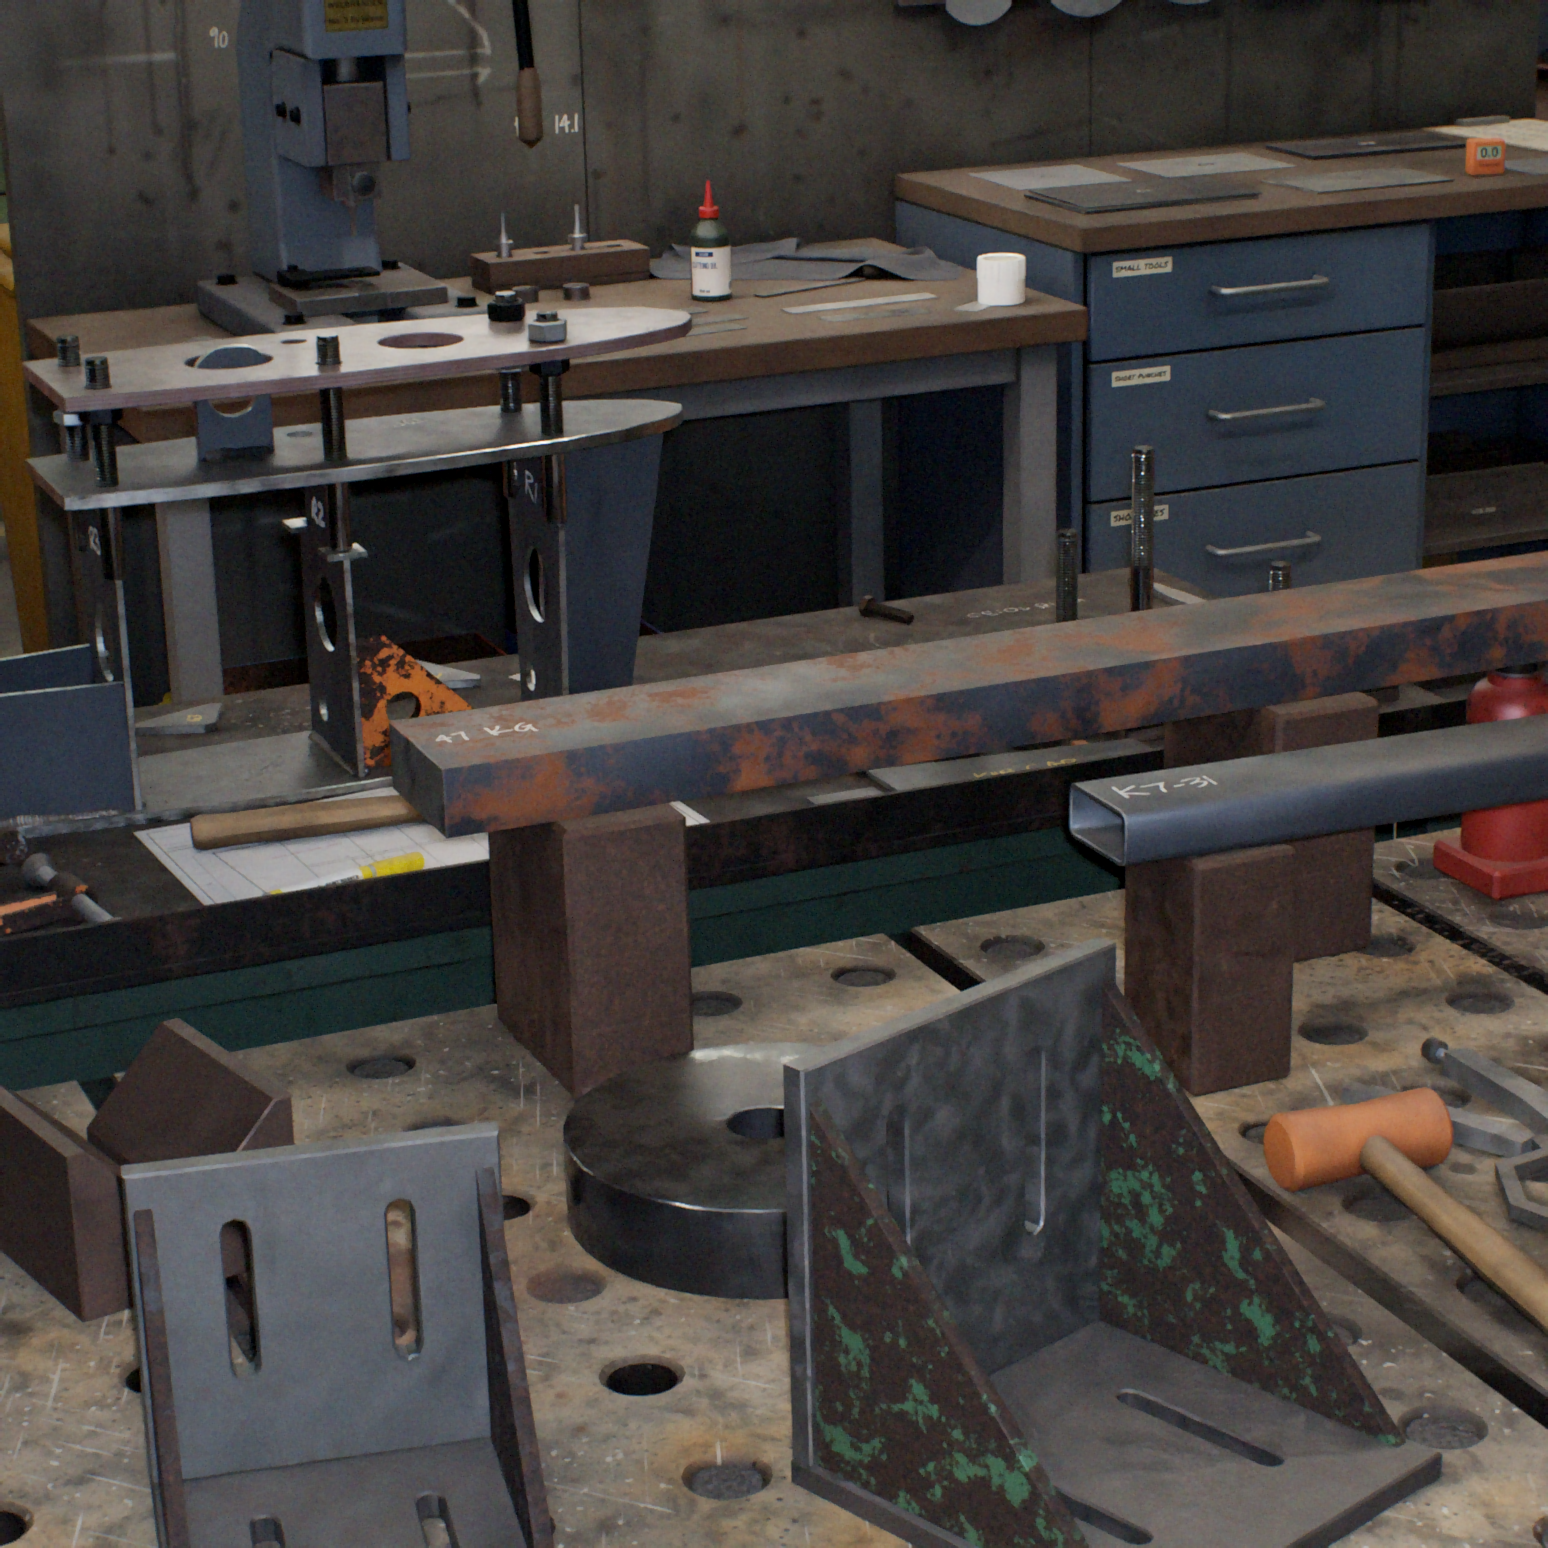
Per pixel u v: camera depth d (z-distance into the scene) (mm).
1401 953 2560
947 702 2370
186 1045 2153
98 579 2750
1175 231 4961
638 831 2271
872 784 2802
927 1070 1804
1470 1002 2458
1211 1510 1757
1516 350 5417
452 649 5114
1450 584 2606
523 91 4733
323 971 2563
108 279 4982
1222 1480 1786
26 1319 2029
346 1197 1782
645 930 2294
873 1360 1754
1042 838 2794
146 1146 2119
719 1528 1782
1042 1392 1882
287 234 4798
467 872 2522
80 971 2419
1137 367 5014
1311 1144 2133
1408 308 5180
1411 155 5516
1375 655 2509
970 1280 1869
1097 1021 1899
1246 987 2290
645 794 2293
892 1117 1809
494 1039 2427
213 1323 1786
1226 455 5121
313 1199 1778
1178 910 2278
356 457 2750
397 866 2601
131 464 2746
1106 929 2608
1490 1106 2274
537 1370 1953
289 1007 2659
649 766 2288
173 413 4332
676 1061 2230
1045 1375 1900
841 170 5415
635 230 5300
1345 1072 2335
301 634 5264
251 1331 2088
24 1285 2072
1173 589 3326
